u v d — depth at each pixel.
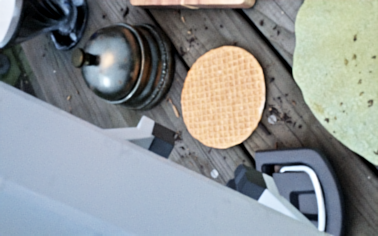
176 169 0.098
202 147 0.384
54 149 0.079
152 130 0.139
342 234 0.281
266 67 0.339
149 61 0.383
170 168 0.097
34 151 0.075
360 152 0.285
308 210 0.310
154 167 0.093
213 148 0.375
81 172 0.077
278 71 0.333
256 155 0.323
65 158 0.078
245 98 0.348
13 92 0.092
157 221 0.075
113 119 0.467
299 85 0.314
